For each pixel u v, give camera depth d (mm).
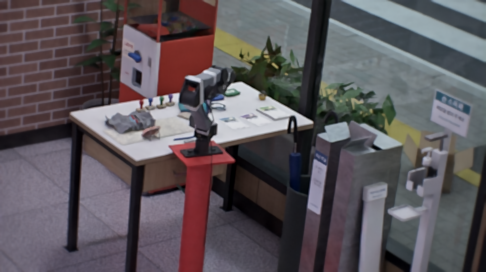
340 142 5287
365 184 5243
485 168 4983
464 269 5180
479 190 5031
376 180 5280
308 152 6008
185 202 5315
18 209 6232
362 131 5296
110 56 6734
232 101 5954
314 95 5918
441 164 5040
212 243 6095
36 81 6871
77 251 5878
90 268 5735
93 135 5497
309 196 5428
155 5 6830
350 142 5155
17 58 6733
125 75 6456
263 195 6286
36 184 6529
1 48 6643
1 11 6555
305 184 5810
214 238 6148
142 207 6396
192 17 6490
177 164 5347
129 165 5276
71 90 7050
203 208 5301
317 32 5765
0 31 6598
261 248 6098
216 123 5506
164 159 5282
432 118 5078
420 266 5224
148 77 6269
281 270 5810
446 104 4998
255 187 6333
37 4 6682
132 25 6410
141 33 6269
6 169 6668
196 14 6466
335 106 5780
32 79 6849
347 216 5248
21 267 5679
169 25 6314
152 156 5235
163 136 5444
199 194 5264
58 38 6855
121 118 5507
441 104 5022
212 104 5821
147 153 5258
